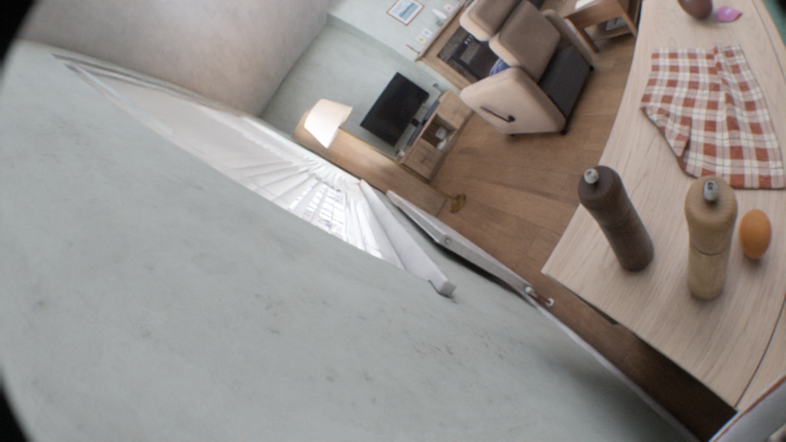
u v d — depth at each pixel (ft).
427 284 1.441
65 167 0.215
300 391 0.352
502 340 1.203
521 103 4.550
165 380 0.194
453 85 9.839
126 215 0.358
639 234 0.630
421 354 0.697
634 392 1.487
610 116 3.665
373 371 0.516
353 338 0.596
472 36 8.890
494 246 5.285
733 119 0.355
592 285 0.929
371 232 2.444
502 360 0.949
